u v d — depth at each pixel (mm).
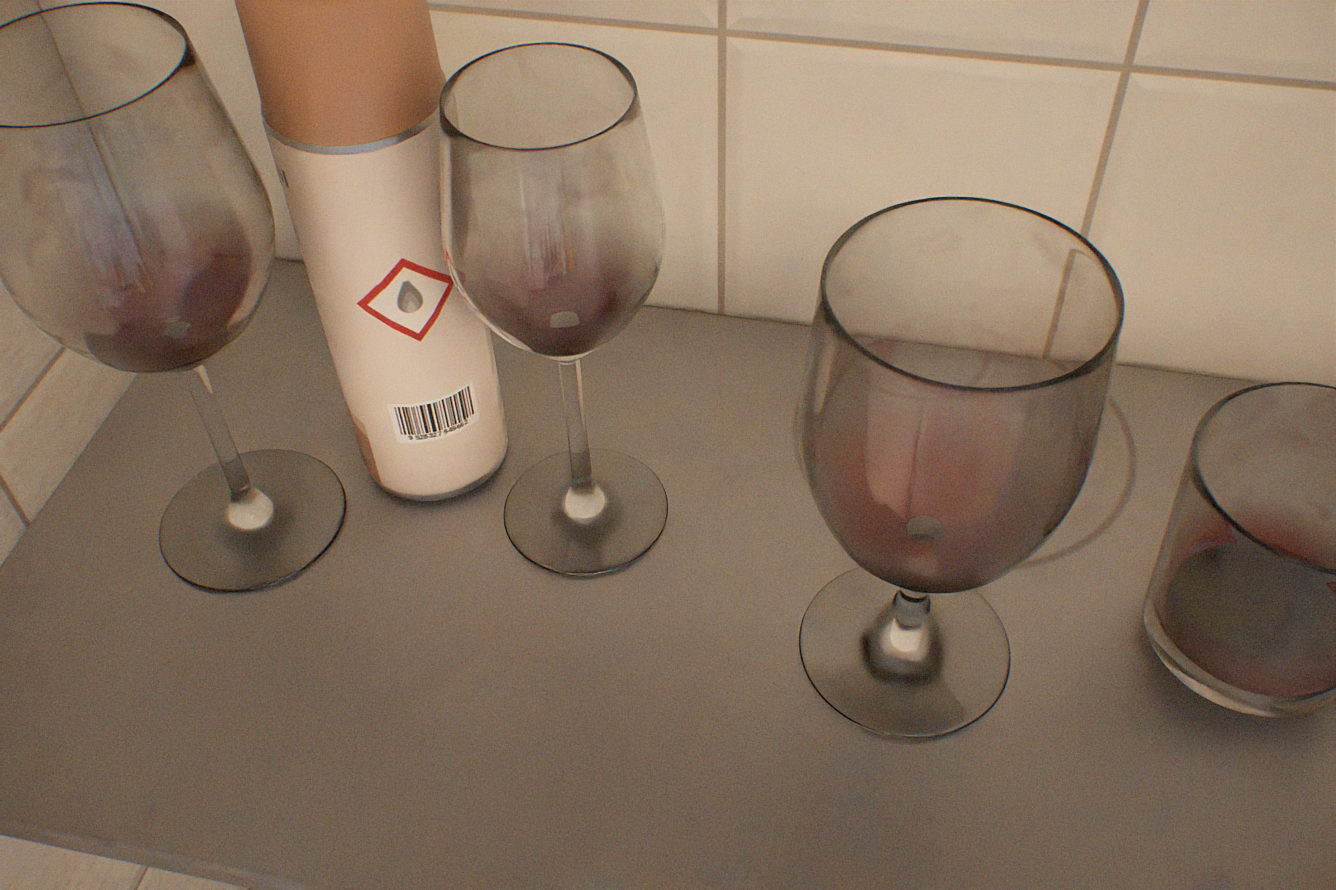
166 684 469
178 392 572
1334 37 448
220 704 463
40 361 594
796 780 436
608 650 474
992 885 409
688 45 505
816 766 439
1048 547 500
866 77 498
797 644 473
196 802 437
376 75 388
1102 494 518
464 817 430
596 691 462
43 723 459
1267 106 472
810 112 515
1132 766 436
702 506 519
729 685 462
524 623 483
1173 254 526
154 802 437
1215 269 527
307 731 454
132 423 560
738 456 537
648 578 496
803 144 526
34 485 603
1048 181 514
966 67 486
